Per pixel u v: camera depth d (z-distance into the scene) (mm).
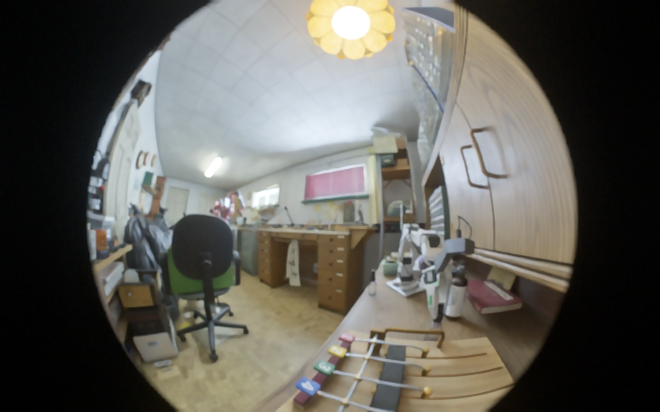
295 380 104
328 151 2166
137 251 294
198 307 750
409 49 297
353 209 1965
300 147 2028
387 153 1502
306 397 64
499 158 106
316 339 833
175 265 376
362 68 697
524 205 65
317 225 2233
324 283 1345
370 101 1076
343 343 166
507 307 90
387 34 260
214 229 590
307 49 521
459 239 150
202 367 250
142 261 318
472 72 72
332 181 2131
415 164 1587
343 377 106
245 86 763
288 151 2127
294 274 1562
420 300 338
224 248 650
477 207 206
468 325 151
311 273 2177
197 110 789
